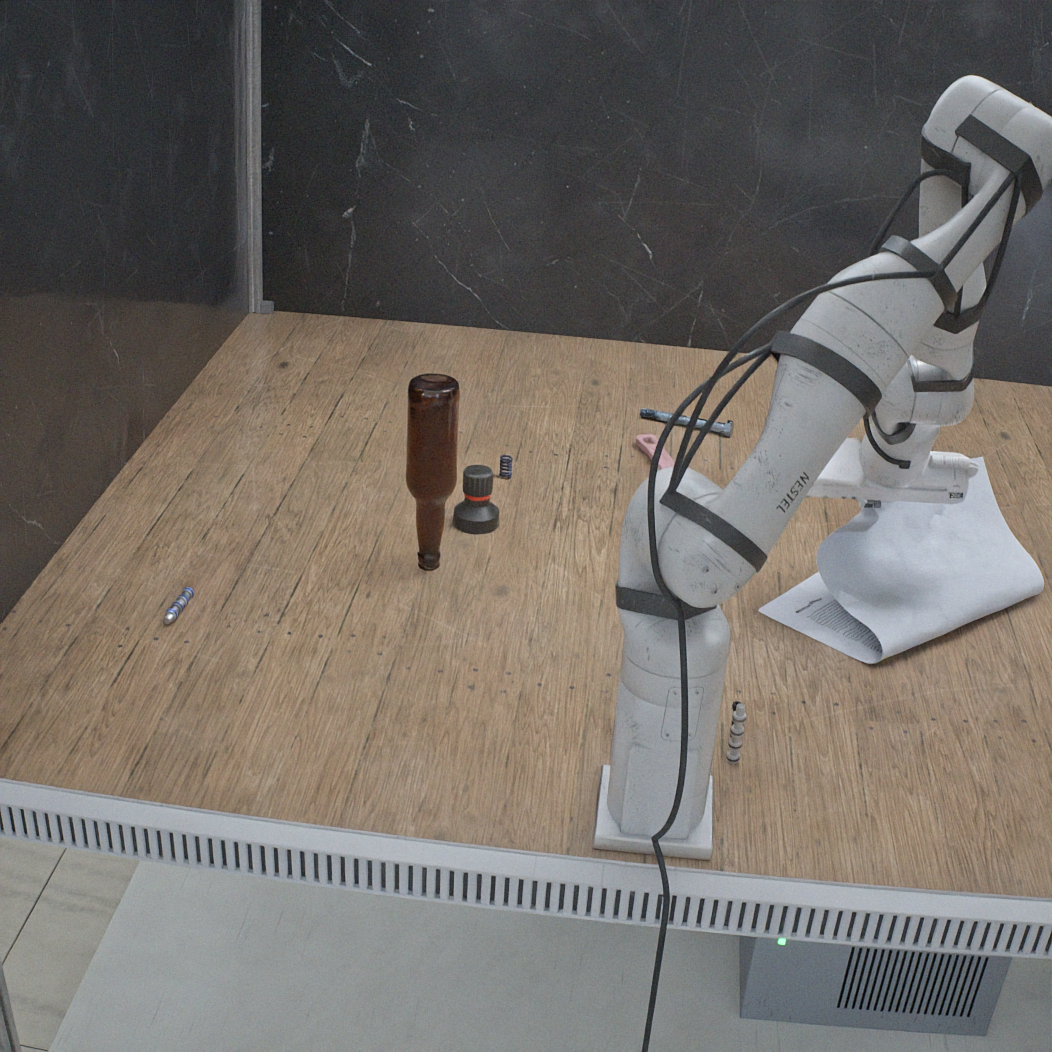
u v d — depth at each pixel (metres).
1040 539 1.917
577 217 2.380
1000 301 2.361
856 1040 1.894
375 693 1.527
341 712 1.493
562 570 1.776
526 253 2.417
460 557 1.790
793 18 2.195
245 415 2.122
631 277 2.416
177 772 1.387
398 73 2.302
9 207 1.502
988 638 1.687
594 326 2.462
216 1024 1.860
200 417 2.108
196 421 2.095
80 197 1.695
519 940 2.042
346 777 1.399
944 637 1.684
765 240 2.362
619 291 2.430
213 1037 1.839
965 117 1.173
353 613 1.663
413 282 2.461
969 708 1.557
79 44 1.626
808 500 1.980
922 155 1.221
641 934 2.065
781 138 2.283
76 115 1.648
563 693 1.547
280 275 2.480
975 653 1.656
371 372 2.288
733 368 1.187
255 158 2.371
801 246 2.360
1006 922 1.264
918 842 1.354
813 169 2.300
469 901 1.316
